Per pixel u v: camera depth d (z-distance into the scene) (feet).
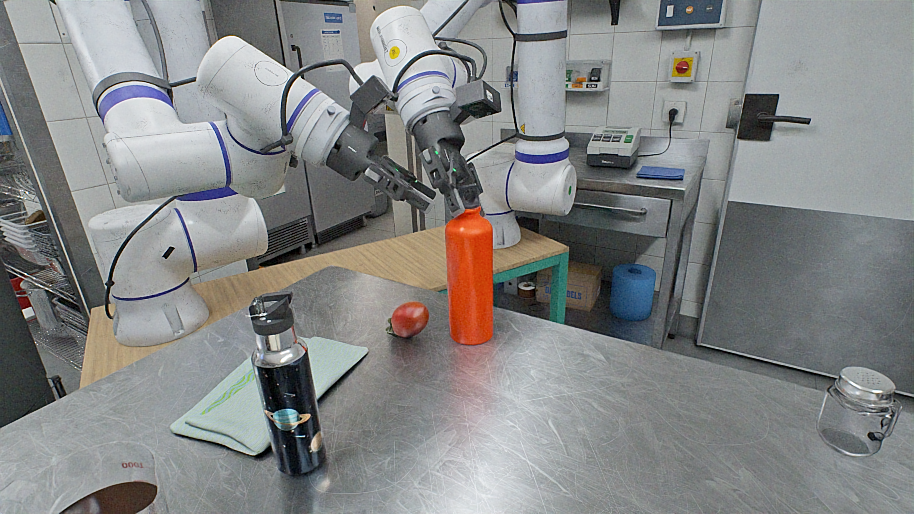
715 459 1.846
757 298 6.879
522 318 2.859
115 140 2.117
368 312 2.982
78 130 4.647
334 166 2.292
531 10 3.994
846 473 1.768
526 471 1.821
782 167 6.180
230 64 2.092
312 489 1.775
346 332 2.774
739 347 7.251
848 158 5.803
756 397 2.161
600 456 1.877
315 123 2.169
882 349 6.307
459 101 2.391
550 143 4.493
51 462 1.934
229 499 1.745
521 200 4.806
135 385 2.379
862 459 1.824
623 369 2.378
